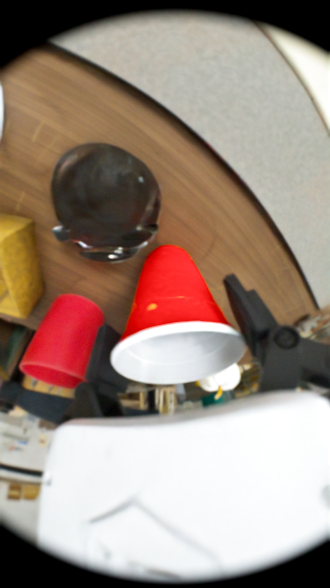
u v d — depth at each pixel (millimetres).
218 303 217
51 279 159
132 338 62
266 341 55
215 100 64
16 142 63
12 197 91
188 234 143
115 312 209
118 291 184
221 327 63
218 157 97
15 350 616
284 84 50
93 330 173
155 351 122
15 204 96
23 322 207
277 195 114
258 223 139
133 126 77
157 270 108
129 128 78
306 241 148
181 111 69
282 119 69
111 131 77
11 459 1643
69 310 159
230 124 76
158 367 116
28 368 130
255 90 57
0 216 92
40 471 224
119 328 236
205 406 4653
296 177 101
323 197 111
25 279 121
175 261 116
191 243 150
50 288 168
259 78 50
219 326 63
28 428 2250
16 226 92
